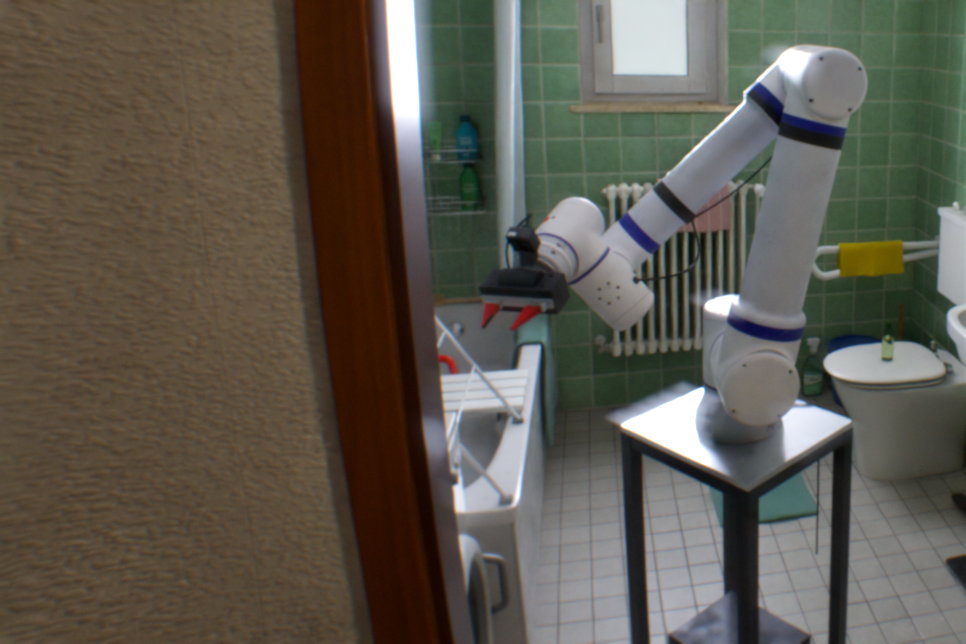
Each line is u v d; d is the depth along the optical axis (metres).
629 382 3.768
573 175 3.515
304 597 0.746
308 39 0.643
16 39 0.608
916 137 3.909
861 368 3.123
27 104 0.616
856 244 3.500
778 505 3.016
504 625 2.054
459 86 3.321
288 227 0.681
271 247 0.680
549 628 2.354
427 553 0.780
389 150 0.701
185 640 0.726
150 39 0.624
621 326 1.562
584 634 2.339
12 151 0.620
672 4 3.717
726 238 3.693
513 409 2.425
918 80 3.854
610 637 2.333
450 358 2.683
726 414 1.813
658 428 1.871
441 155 3.355
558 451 3.373
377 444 0.722
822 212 1.626
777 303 1.617
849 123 3.804
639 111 3.521
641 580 1.959
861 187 3.885
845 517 1.963
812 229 1.615
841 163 3.833
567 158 3.494
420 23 3.234
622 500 3.039
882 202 3.930
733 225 3.595
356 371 0.705
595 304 1.545
